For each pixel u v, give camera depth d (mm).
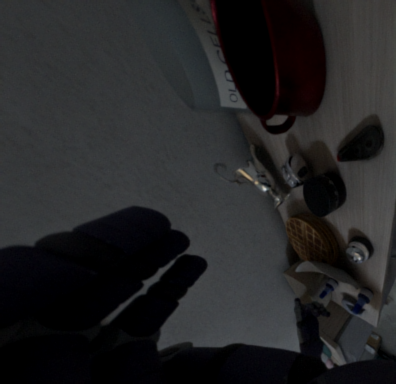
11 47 140
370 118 154
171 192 250
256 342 518
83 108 174
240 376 59
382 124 151
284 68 120
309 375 57
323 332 580
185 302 313
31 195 166
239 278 395
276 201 303
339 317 622
